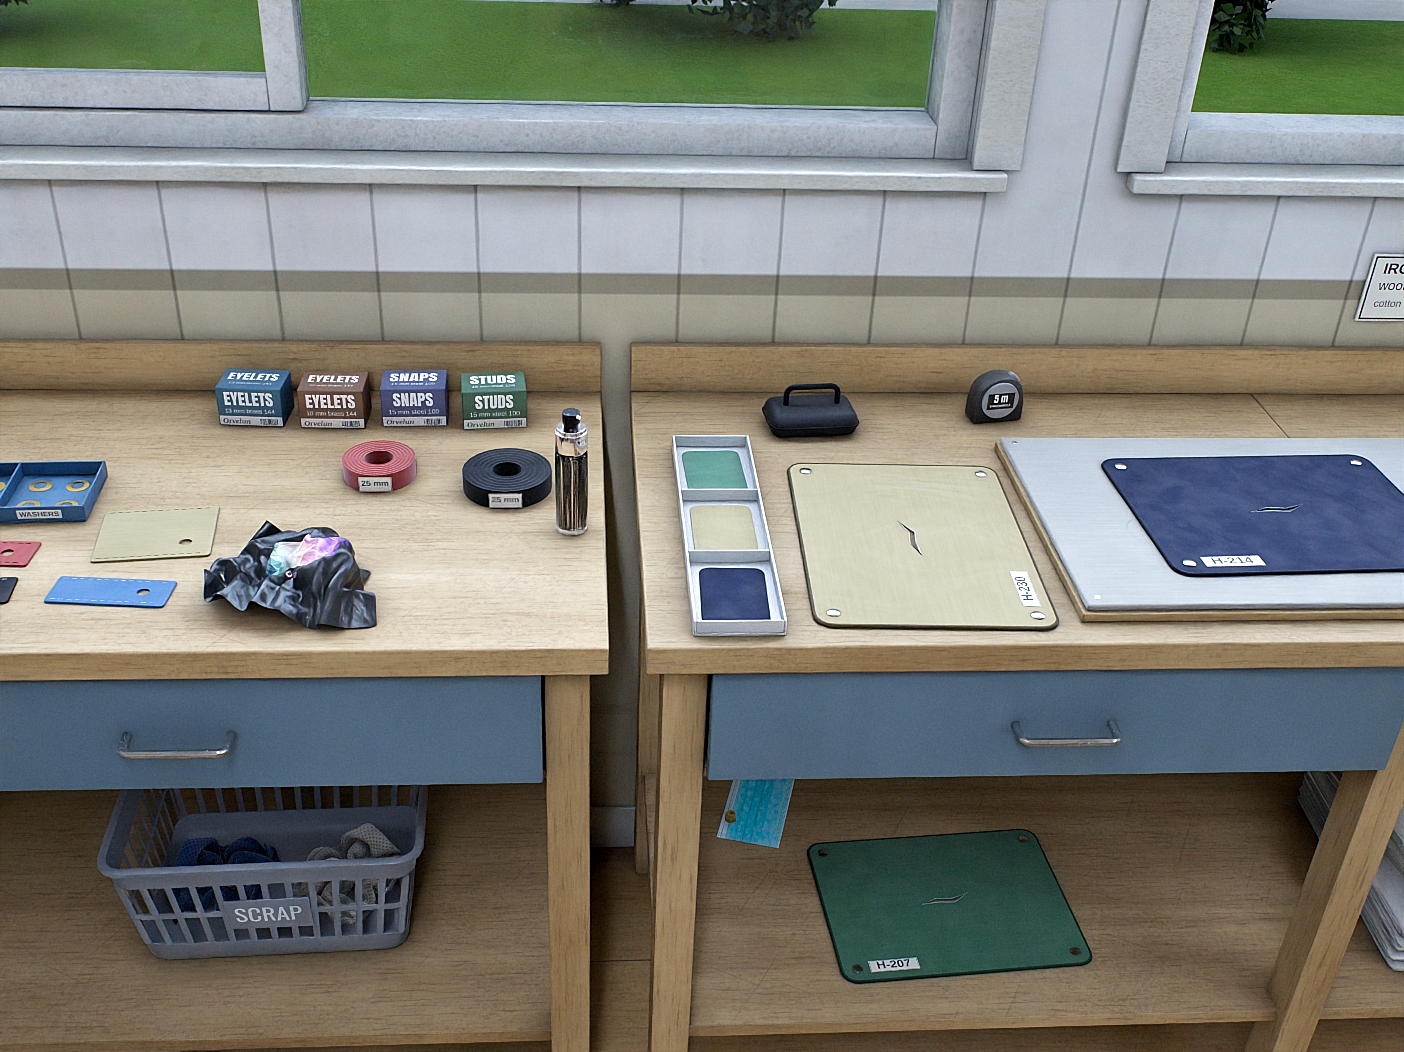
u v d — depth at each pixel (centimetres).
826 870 217.8
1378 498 181.5
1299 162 199.2
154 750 154.5
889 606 161.2
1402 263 203.1
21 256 191.2
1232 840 226.8
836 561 168.6
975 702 161.9
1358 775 177.7
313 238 192.3
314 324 198.7
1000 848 223.0
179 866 187.3
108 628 153.5
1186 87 192.8
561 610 159.1
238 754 159.4
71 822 221.5
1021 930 209.0
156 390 200.4
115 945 201.5
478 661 153.3
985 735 164.5
